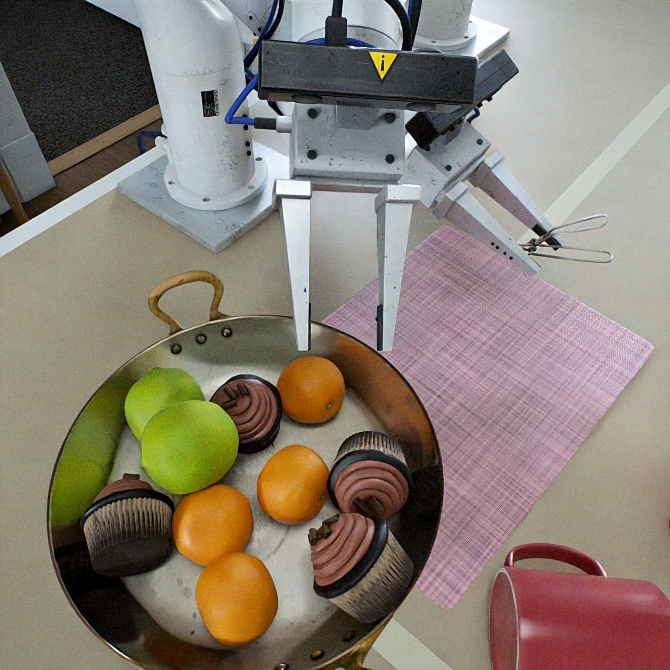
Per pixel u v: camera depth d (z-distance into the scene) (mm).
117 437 507
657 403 550
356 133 392
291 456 447
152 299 534
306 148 387
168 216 686
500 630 404
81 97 2309
